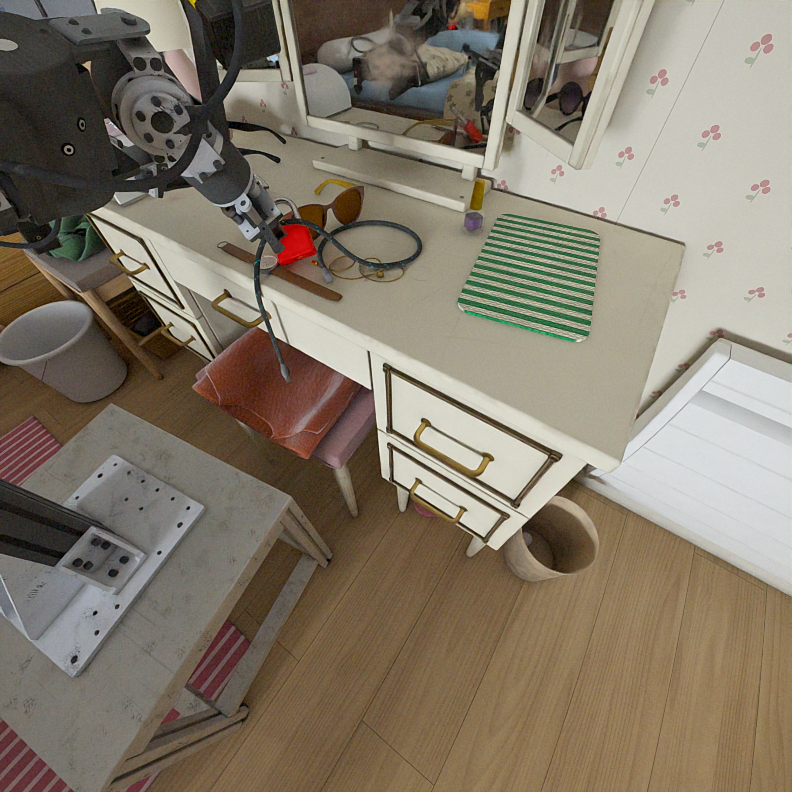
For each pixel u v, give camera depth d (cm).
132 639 45.3
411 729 74.3
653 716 74.8
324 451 65.1
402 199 60.4
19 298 128.6
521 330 40.9
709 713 74.7
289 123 79.4
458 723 74.9
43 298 134.9
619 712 75.4
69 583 46.1
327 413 65.4
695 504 72.8
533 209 58.3
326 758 71.5
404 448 59.6
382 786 69.0
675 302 59.3
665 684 78.1
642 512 100.0
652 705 75.9
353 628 85.7
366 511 103.0
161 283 74.2
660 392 72.5
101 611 46.4
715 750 70.9
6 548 37.5
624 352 38.8
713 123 42.4
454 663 81.4
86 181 19.6
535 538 97.7
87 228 102.0
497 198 60.6
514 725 74.5
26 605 41.5
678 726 73.6
